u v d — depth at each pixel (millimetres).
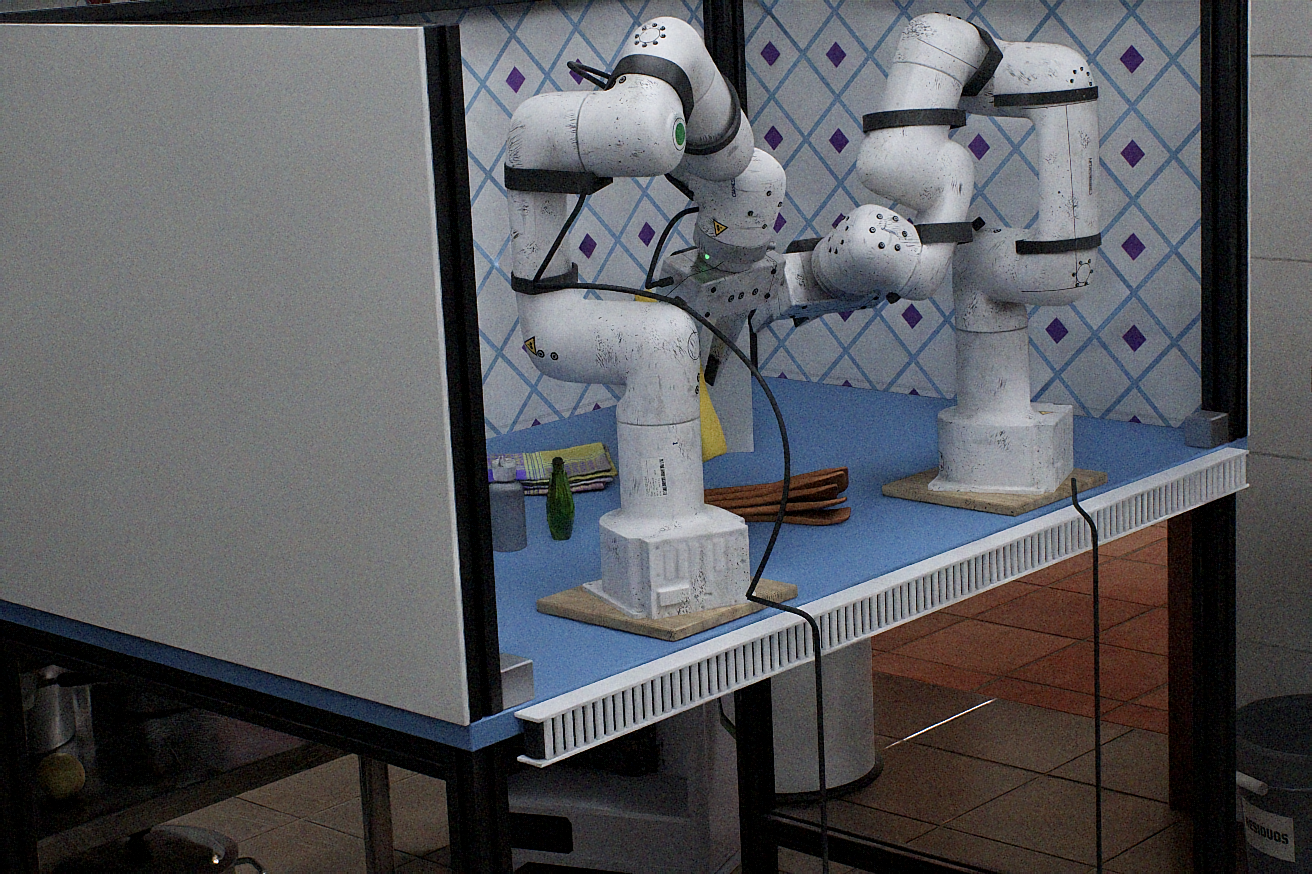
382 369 2149
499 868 2231
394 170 2092
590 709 2231
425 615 2172
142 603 2455
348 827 4328
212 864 3226
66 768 3019
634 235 3428
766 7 3452
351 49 2100
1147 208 3107
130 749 3202
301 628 2292
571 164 2387
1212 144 2988
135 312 2374
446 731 2191
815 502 2752
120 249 2371
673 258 2622
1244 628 4079
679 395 2411
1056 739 4585
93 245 2399
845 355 3473
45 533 2547
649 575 2390
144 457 2407
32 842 2768
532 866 4117
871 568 2583
